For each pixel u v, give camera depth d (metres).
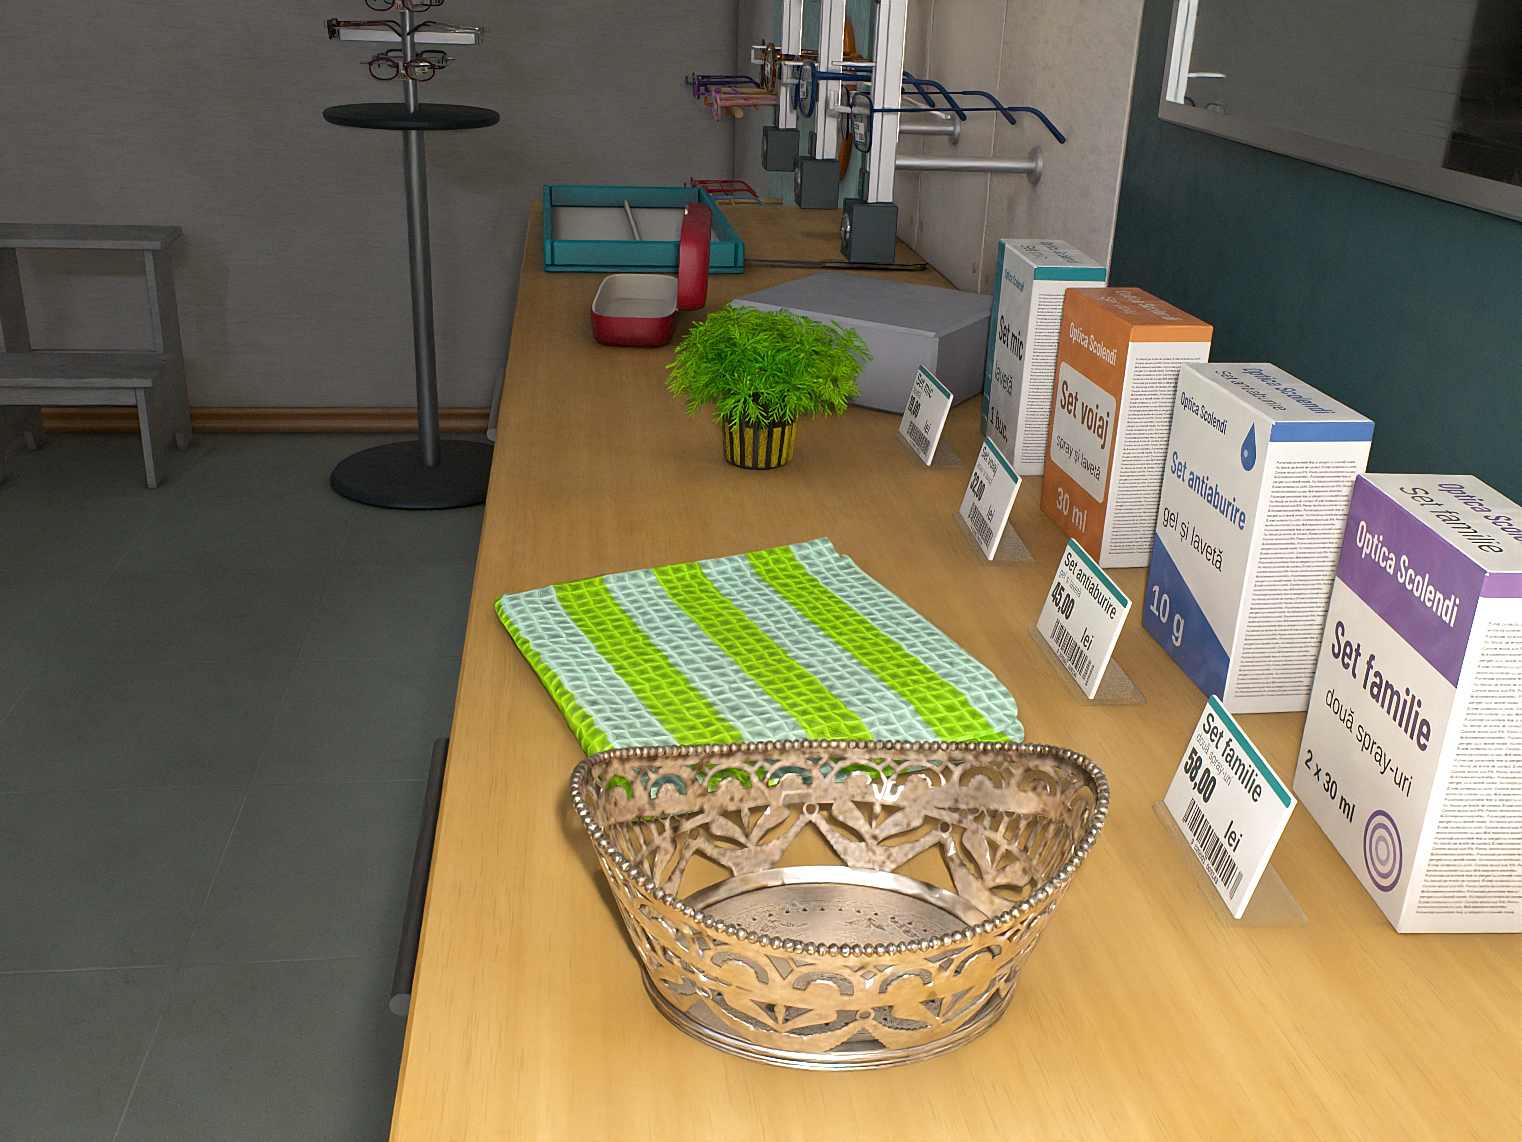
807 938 0.449
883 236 1.121
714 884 0.465
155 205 3.315
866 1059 0.396
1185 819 0.509
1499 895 0.460
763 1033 0.393
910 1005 0.386
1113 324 0.713
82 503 3.045
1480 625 0.423
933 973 0.381
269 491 3.154
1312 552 0.575
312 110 3.279
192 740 2.163
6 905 1.780
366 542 2.905
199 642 2.464
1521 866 0.457
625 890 0.390
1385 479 0.491
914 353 0.956
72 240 3.087
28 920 1.754
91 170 3.270
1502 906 0.462
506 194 3.402
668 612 0.650
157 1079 1.518
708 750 0.457
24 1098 1.486
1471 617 0.424
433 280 3.457
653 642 0.621
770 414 0.843
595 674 0.590
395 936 1.753
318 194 3.350
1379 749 0.478
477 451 3.374
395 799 2.034
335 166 3.331
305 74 3.248
